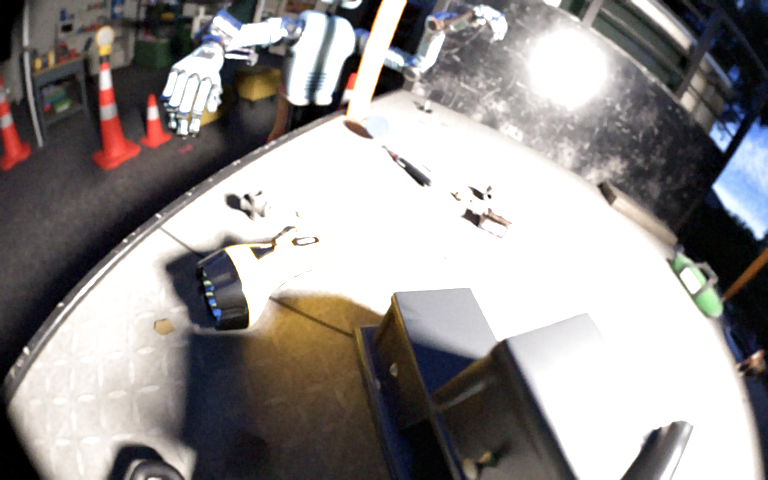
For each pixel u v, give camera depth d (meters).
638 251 1.000
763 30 2.176
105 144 1.013
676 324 0.647
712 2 0.743
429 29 0.754
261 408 0.188
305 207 0.429
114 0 1.241
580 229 0.864
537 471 0.087
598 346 0.137
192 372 0.174
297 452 0.172
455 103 1.499
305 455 0.173
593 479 0.069
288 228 0.267
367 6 3.673
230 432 0.155
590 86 1.300
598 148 1.499
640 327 0.549
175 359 0.171
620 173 1.558
